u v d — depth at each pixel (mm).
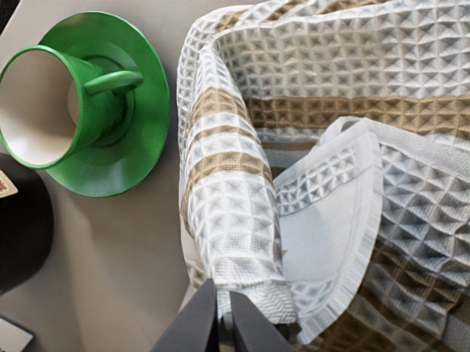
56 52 258
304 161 192
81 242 328
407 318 158
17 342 346
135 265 297
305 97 204
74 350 327
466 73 169
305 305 123
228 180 128
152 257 289
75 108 323
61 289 338
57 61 295
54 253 344
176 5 285
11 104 298
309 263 147
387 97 190
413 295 158
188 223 200
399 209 166
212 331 87
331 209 161
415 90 183
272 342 81
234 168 132
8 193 313
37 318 352
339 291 112
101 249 315
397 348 162
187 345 80
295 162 212
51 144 294
